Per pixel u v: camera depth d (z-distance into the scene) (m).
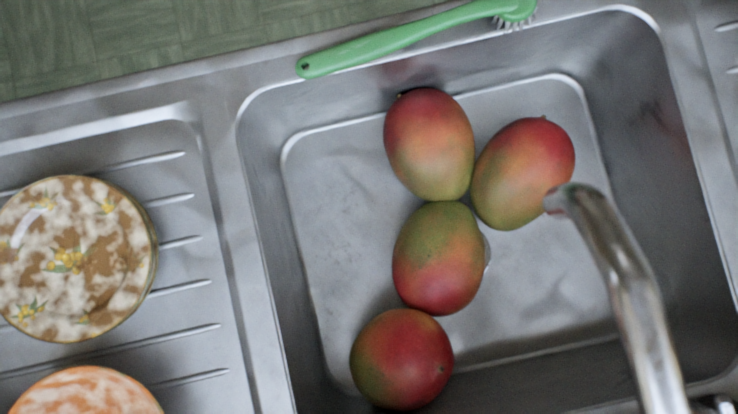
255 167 0.603
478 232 0.660
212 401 0.547
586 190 0.279
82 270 0.535
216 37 1.492
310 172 0.729
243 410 0.546
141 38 1.494
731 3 0.569
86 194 0.532
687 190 0.575
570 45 0.650
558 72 0.730
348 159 0.730
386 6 1.491
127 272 0.528
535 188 0.633
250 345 0.544
